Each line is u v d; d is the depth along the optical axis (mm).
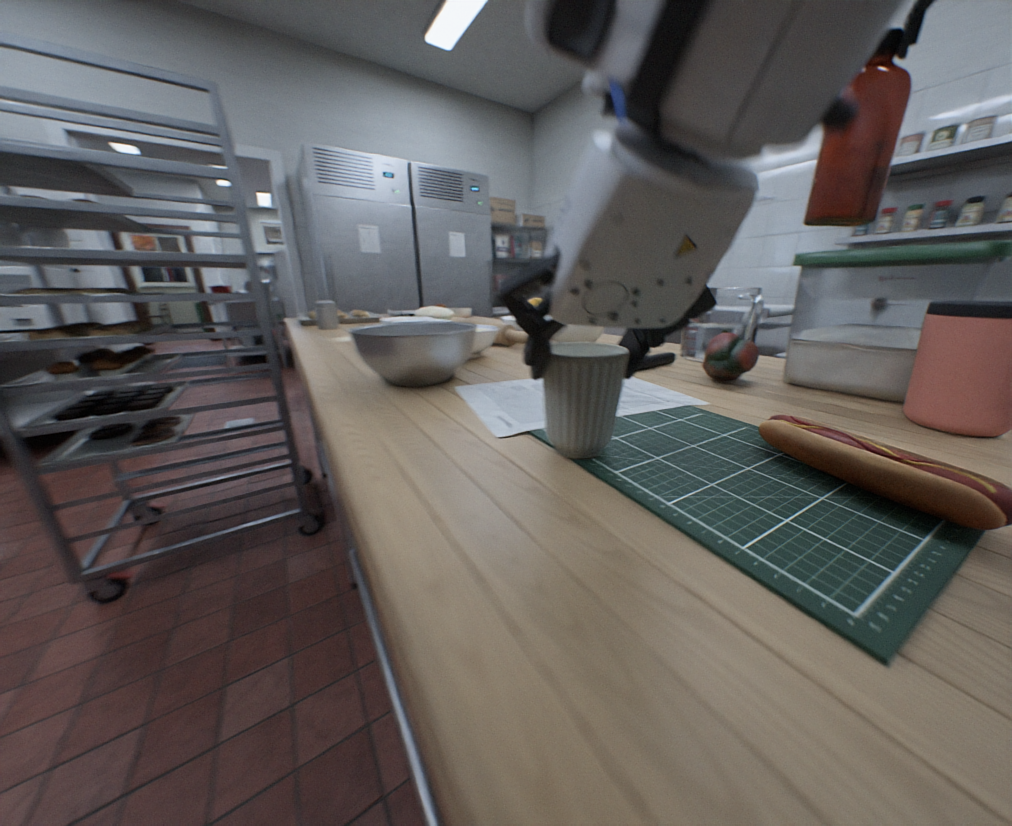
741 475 279
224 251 8824
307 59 2955
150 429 1379
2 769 806
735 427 374
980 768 112
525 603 171
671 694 132
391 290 3012
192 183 6611
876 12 109
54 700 940
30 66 2246
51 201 957
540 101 3888
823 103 130
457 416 419
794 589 174
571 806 104
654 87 133
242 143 2867
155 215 1068
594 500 253
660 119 150
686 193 156
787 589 174
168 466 1620
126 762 817
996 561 195
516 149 4151
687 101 131
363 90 3215
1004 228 1524
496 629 158
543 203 4255
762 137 133
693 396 490
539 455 321
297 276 3278
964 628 157
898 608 164
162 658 1046
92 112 963
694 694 134
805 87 122
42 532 1591
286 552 1466
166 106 2597
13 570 1377
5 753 833
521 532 220
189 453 2346
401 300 3078
